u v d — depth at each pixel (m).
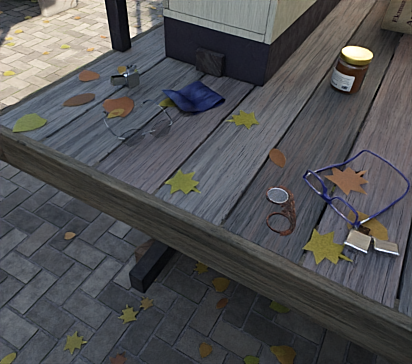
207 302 1.601
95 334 1.488
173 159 0.739
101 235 1.840
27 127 0.789
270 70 0.961
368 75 1.028
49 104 0.860
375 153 0.779
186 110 0.832
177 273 1.697
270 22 0.844
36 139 0.766
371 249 0.598
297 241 0.602
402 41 1.204
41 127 0.796
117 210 0.728
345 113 0.885
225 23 0.902
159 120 0.835
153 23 3.800
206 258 0.667
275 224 0.626
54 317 1.529
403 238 0.617
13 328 1.490
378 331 0.541
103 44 3.395
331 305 0.560
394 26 1.252
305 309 0.604
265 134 0.813
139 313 1.558
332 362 1.444
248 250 0.588
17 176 2.112
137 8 4.080
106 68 0.997
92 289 1.627
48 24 3.657
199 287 1.650
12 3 3.984
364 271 0.567
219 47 0.951
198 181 0.695
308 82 0.988
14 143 0.774
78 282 1.648
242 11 0.862
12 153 0.811
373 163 0.755
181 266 1.726
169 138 0.788
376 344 0.564
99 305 1.573
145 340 1.476
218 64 0.961
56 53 3.224
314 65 1.060
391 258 0.587
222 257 0.636
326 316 0.585
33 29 3.557
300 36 1.105
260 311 1.582
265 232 0.613
